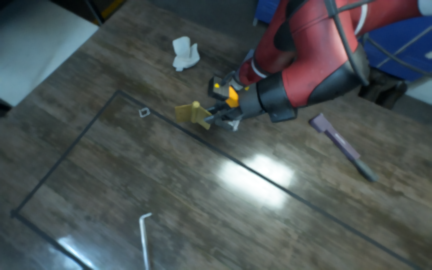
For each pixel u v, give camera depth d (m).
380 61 1.554
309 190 0.633
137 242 0.567
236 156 0.667
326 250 0.573
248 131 0.701
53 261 0.547
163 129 0.696
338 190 0.635
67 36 1.498
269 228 0.590
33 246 0.558
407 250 0.579
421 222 0.608
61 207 0.596
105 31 0.853
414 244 0.586
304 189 0.633
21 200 0.601
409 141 0.703
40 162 0.643
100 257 0.552
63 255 0.552
